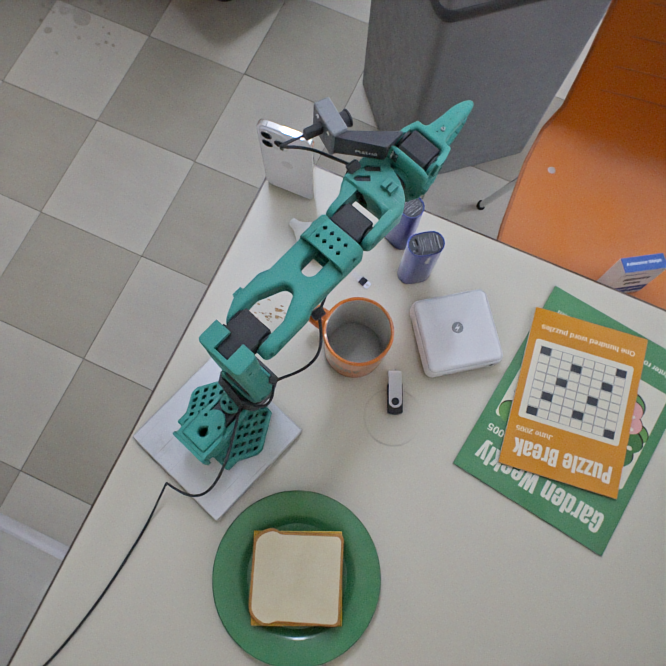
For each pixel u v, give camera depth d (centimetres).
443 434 75.8
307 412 76.3
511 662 69.7
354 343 77.7
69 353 153.6
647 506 73.8
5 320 155.5
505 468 74.4
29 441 148.4
